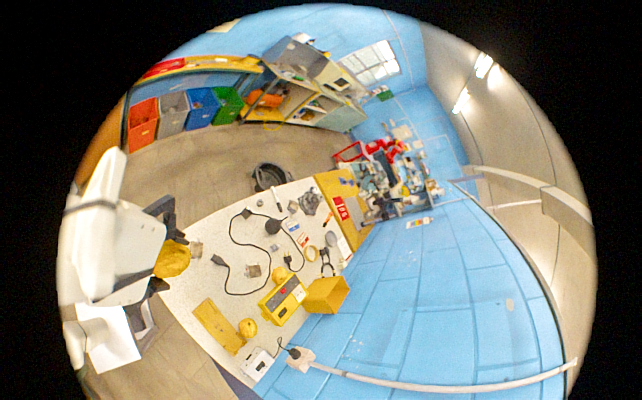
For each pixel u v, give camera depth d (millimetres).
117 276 61
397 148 1665
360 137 3585
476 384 206
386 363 399
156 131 537
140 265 93
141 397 420
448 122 2142
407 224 1180
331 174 1087
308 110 1993
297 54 690
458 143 2371
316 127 2525
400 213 1362
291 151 1977
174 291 374
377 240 1199
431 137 2680
